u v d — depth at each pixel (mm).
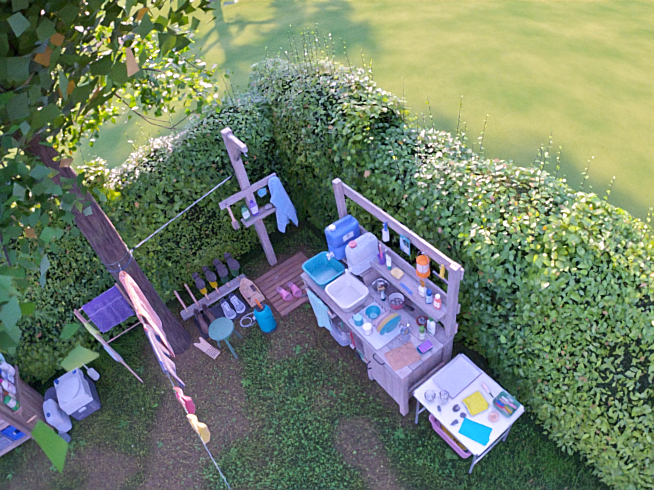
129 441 4043
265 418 4094
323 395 4190
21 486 3690
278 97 4841
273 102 5181
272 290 5216
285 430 3950
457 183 3160
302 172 4930
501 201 2847
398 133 4072
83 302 4447
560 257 2504
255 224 5080
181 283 5217
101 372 4721
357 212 4364
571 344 2672
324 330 4744
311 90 4245
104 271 4431
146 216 4645
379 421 3905
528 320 2845
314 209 5668
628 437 2434
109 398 4434
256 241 5887
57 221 3879
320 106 4233
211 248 5201
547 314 2917
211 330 4470
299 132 4412
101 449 3988
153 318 3666
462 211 3109
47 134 2289
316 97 4184
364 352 3883
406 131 3805
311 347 4586
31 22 1387
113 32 2341
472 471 3399
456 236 3178
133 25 2009
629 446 2419
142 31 1403
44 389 4589
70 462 3884
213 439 3970
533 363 3134
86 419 4268
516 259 2863
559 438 3236
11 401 3413
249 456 3823
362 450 3725
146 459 3881
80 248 4069
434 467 3496
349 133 3907
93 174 4139
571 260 2543
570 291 2444
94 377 4615
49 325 4253
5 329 743
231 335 4880
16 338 759
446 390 3283
